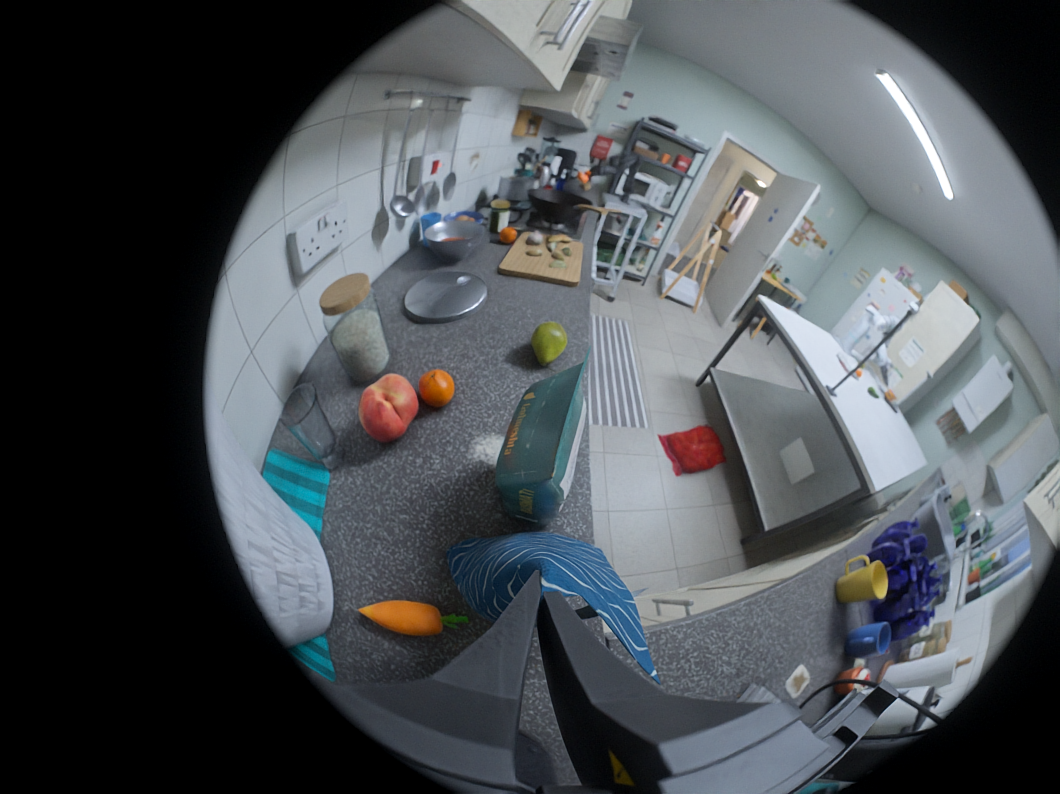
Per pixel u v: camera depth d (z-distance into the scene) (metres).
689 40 0.754
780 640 0.280
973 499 1.052
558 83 0.379
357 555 0.151
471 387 0.377
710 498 1.488
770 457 1.580
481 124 0.530
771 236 2.302
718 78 1.284
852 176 1.885
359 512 0.184
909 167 0.821
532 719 0.121
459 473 0.292
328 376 0.240
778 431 1.793
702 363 2.359
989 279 0.790
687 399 1.966
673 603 0.405
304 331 0.194
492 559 0.129
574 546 0.219
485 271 0.578
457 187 0.641
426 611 0.149
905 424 1.583
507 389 0.404
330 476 0.178
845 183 2.133
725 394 1.803
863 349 2.249
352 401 0.253
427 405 0.323
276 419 0.130
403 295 0.418
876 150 1.001
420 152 0.333
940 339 1.404
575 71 0.593
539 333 0.438
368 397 0.214
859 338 1.683
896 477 0.877
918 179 0.848
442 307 0.425
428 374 0.303
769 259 2.323
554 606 0.056
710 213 3.897
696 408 1.942
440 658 0.132
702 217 3.941
